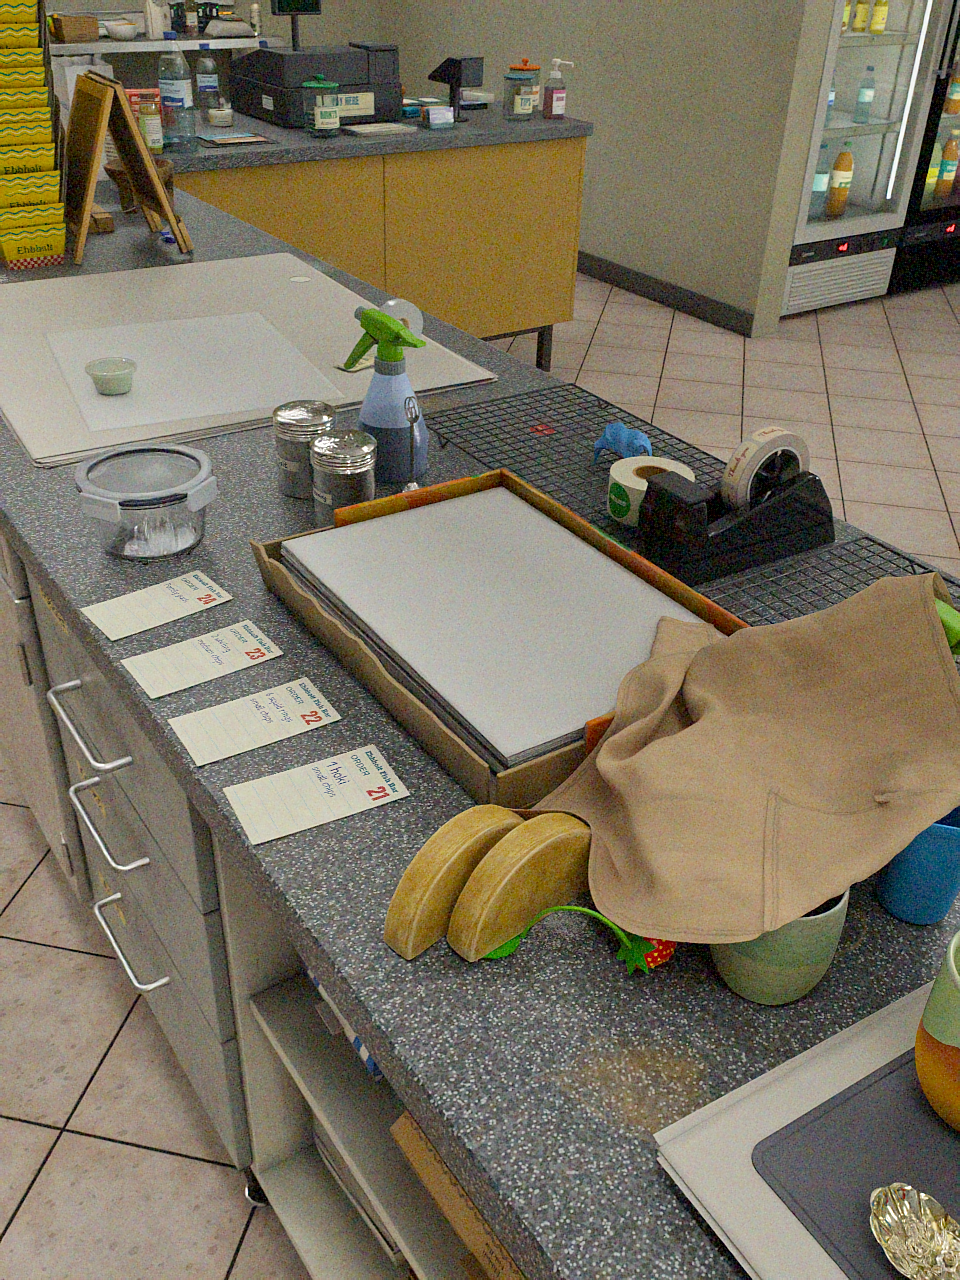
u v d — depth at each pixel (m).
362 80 3.552
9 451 1.443
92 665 1.195
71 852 1.610
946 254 5.301
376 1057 0.744
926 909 0.796
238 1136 1.293
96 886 1.602
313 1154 1.348
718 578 1.220
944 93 4.774
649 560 1.223
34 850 2.089
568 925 0.801
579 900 0.822
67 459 1.417
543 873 0.778
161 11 5.214
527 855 0.759
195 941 1.161
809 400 4.137
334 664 1.065
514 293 3.937
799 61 4.175
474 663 0.989
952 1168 0.633
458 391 1.666
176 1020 1.380
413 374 1.699
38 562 1.215
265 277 2.106
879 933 0.804
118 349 1.751
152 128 3.043
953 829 0.749
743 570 1.236
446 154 3.545
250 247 2.309
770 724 0.853
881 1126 0.654
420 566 1.129
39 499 1.332
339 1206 1.296
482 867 0.764
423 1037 0.719
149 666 1.050
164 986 1.343
